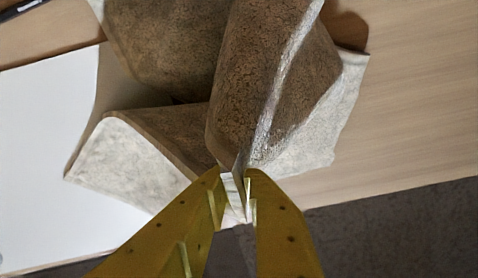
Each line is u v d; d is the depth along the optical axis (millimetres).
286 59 135
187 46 195
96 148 260
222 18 188
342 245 1670
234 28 137
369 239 1656
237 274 1729
